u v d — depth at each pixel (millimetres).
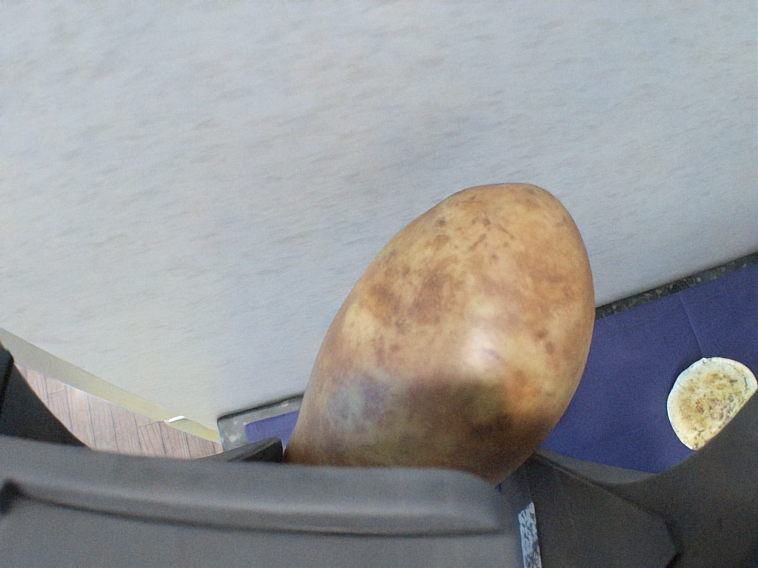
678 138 171
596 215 215
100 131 98
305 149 125
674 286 372
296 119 114
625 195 204
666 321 363
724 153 193
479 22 102
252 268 172
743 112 164
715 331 360
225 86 99
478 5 97
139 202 123
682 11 110
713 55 129
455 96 122
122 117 97
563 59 119
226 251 157
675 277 372
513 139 146
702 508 53
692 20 114
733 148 191
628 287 352
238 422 343
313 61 100
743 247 359
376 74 108
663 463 330
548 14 104
